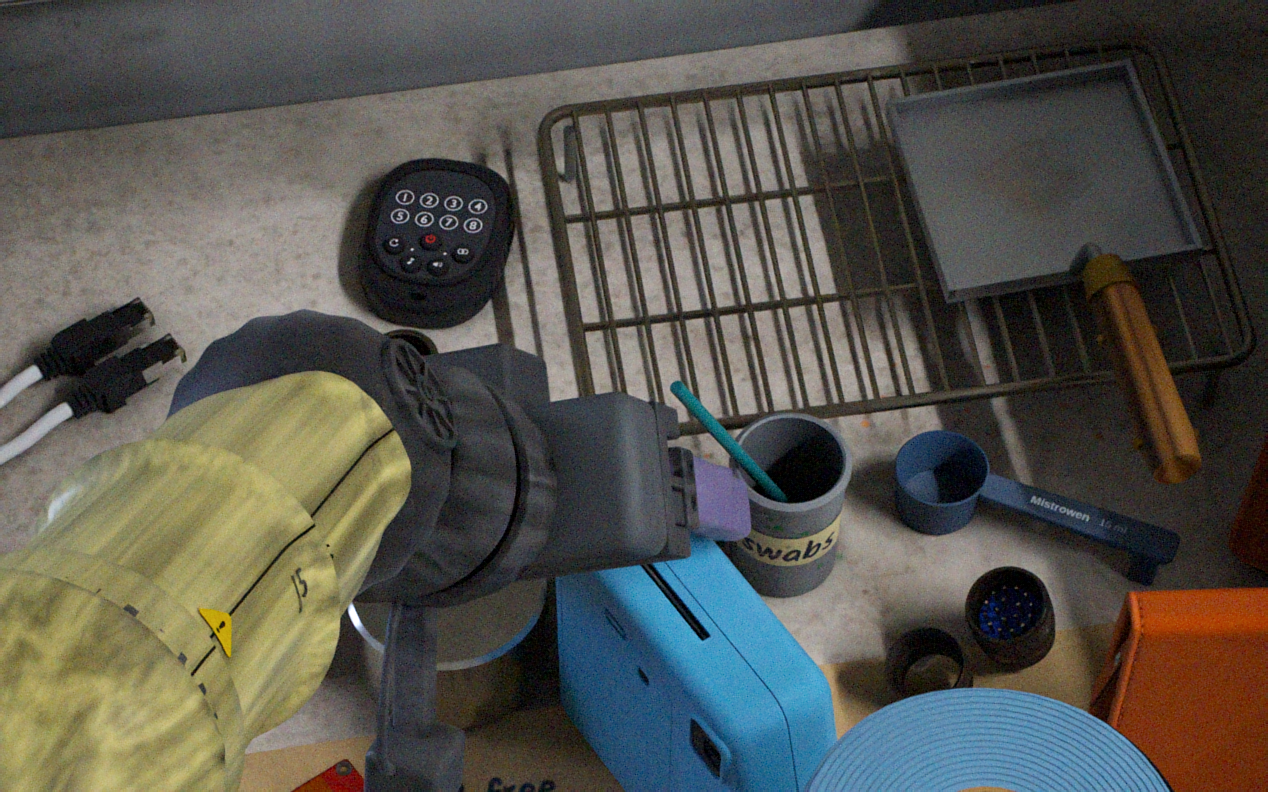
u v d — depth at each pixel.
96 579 0.518
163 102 1.219
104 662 0.491
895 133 1.127
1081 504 1.051
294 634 0.590
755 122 1.189
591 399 0.796
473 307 1.130
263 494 0.596
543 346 1.129
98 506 0.574
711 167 1.176
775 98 1.148
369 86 1.228
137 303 1.130
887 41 1.211
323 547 0.602
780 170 1.174
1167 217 1.105
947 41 1.210
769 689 0.889
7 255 1.161
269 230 1.165
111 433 1.111
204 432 0.623
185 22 1.181
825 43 1.211
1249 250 1.144
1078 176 1.117
